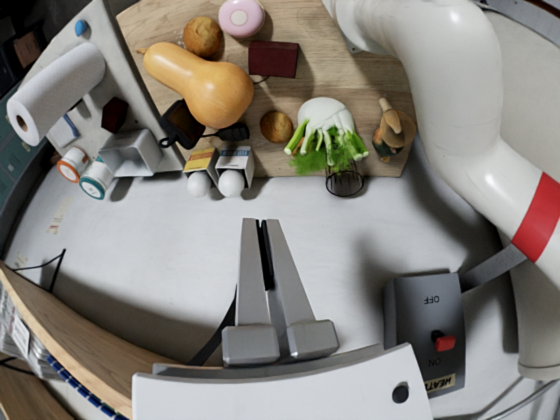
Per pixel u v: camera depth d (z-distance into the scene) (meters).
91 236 0.572
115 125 0.417
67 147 0.541
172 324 0.391
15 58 0.408
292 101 0.394
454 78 0.081
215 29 0.268
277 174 0.573
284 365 0.059
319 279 0.413
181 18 0.254
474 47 0.059
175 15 0.247
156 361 0.278
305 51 0.306
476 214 0.421
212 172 0.495
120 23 0.236
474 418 0.152
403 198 0.488
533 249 0.078
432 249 0.401
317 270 0.424
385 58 0.289
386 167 0.504
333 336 0.062
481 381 0.202
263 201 0.544
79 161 0.537
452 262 0.373
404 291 0.304
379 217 0.470
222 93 0.282
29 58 0.523
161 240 0.520
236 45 0.304
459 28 0.057
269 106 0.408
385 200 0.493
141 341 0.369
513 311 0.256
